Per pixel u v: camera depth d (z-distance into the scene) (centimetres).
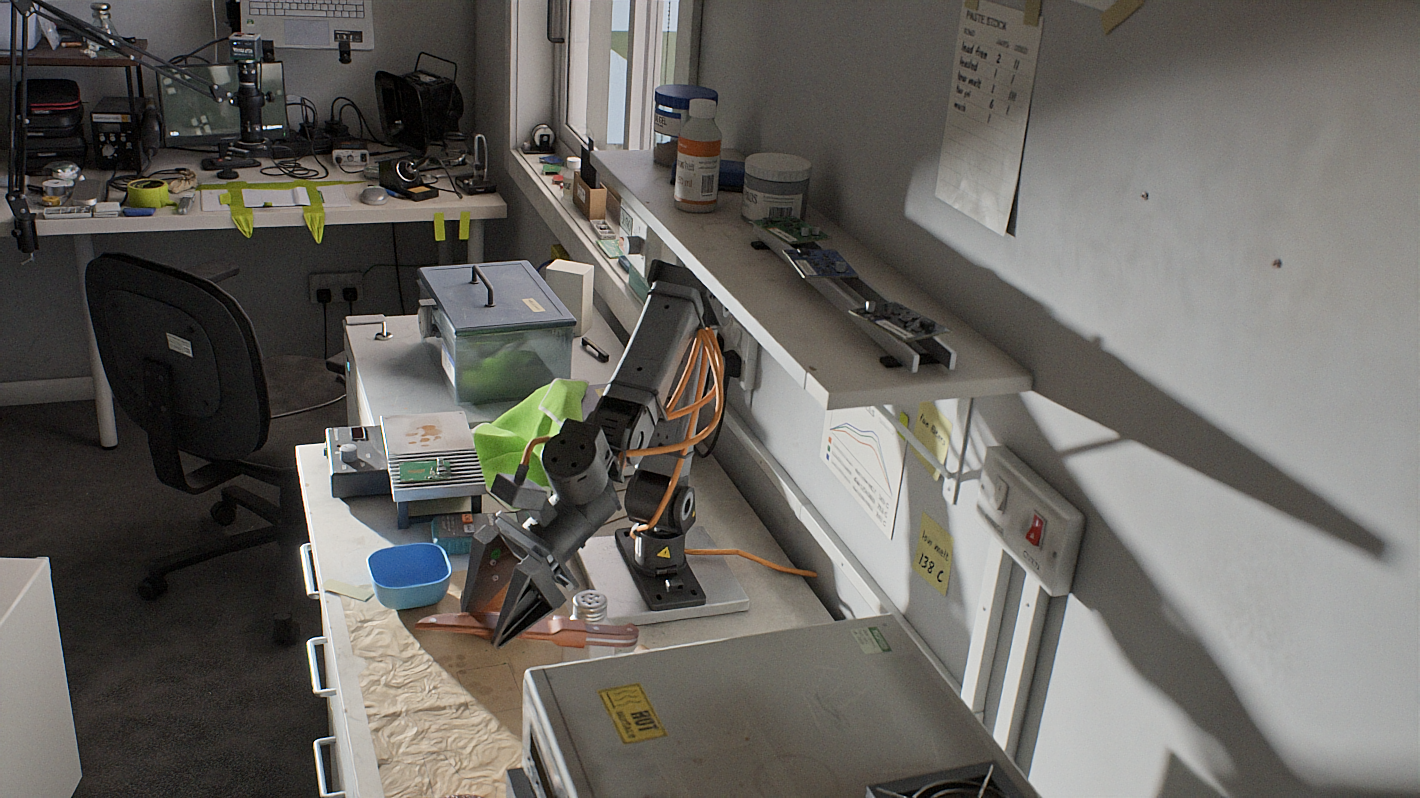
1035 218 127.2
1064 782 130.5
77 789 243.5
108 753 252.6
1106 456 119.9
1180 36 106.4
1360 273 91.6
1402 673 91.0
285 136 352.6
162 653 280.8
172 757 252.9
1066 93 121.1
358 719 149.1
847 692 119.6
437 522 183.0
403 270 399.4
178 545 318.1
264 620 293.9
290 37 338.1
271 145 328.4
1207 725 110.1
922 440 151.3
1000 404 135.7
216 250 378.1
